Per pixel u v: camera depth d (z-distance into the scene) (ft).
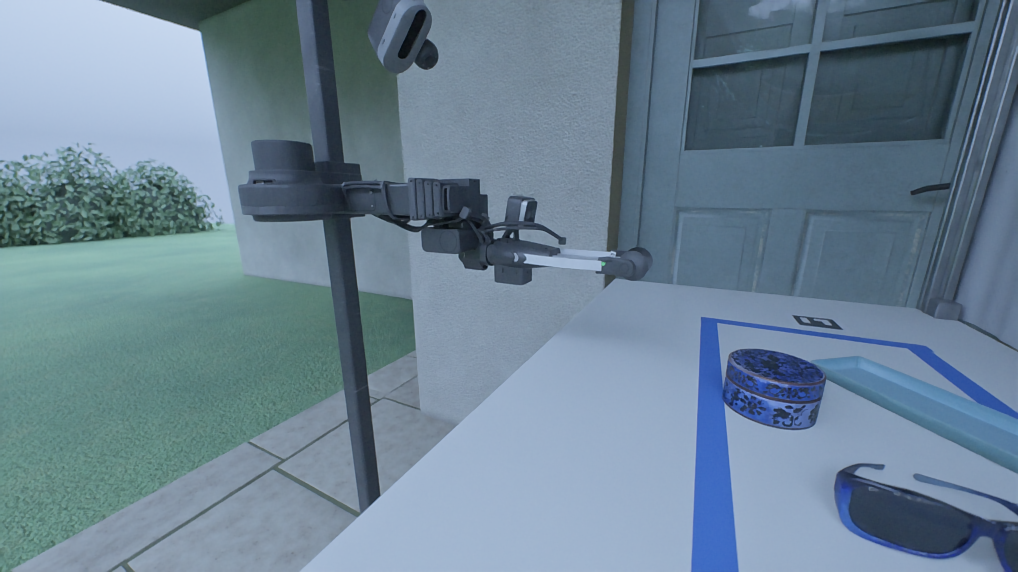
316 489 4.282
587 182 3.793
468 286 4.776
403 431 5.315
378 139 11.350
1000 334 2.227
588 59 3.530
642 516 1.022
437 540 0.954
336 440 5.121
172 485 4.317
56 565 3.369
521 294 4.443
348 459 4.754
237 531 3.728
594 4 3.402
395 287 12.426
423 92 4.439
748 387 1.438
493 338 4.779
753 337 2.283
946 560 0.888
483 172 4.311
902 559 0.893
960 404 1.471
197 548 3.544
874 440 1.326
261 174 1.781
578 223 3.932
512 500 1.078
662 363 1.942
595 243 3.896
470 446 1.310
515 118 3.990
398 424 5.477
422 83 4.418
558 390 1.681
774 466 1.205
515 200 1.774
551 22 3.606
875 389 1.639
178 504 4.053
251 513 3.941
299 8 1.962
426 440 5.119
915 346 2.132
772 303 2.982
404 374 6.992
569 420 1.458
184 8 13.044
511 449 1.294
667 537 0.959
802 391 1.344
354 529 0.985
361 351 2.496
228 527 3.772
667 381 1.756
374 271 12.715
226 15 13.284
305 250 14.189
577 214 3.915
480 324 4.824
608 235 3.879
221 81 14.259
